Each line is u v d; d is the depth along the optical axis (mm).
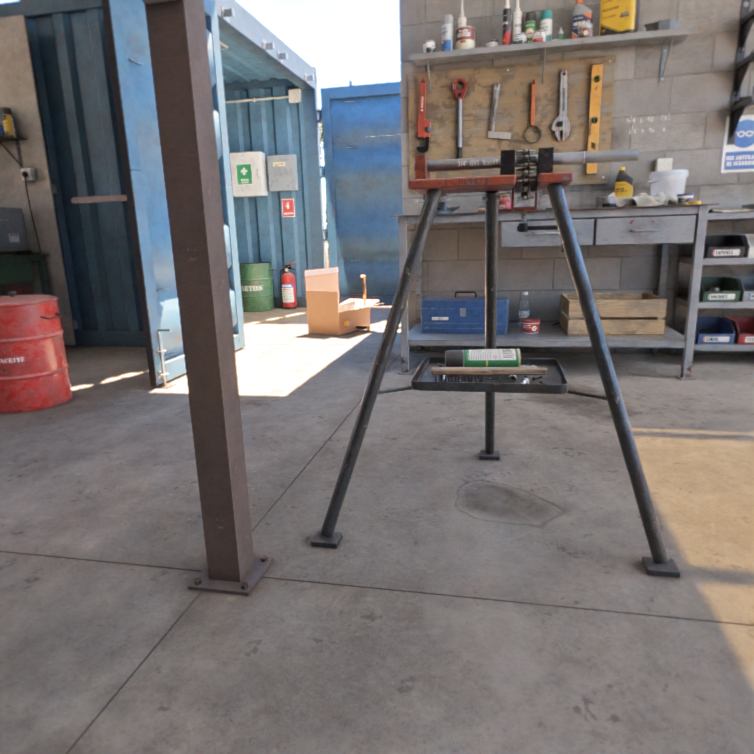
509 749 901
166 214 3302
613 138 3426
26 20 4051
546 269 3679
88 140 4209
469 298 3435
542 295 3723
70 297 4513
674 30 3034
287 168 6216
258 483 1910
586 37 3123
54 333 2870
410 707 987
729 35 3188
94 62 4023
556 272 3671
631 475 1340
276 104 6167
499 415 2535
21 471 2074
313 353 4010
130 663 1111
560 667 1067
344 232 6299
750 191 3346
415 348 3981
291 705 999
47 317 2785
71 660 1124
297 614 1240
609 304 3159
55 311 2887
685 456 2022
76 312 4555
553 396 2798
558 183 1311
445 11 3446
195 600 1299
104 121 4111
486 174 3600
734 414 2450
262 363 3741
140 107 2990
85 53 4058
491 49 3231
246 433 2404
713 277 3443
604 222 2931
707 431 2259
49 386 2860
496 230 1550
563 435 2265
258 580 1363
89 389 3212
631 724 940
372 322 5346
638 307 3137
